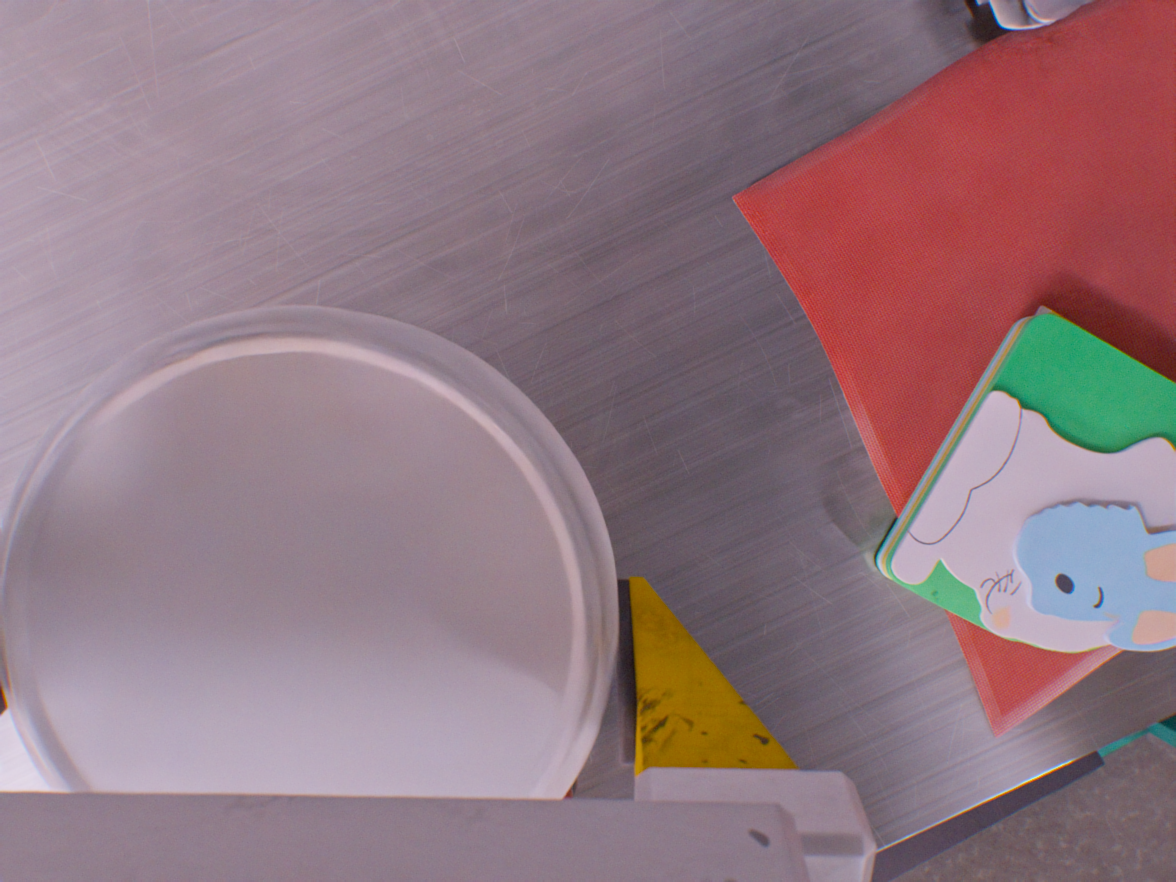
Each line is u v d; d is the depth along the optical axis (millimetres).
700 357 467
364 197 461
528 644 124
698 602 472
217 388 122
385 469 122
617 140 462
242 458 123
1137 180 466
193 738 126
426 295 464
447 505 123
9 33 456
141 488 123
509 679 124
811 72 462
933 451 469
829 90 462
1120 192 466
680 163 463
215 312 463
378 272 463
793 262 464
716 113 462
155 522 124
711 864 77
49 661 126
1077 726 478
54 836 79
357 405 122
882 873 1146
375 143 460
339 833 79
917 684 476
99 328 462
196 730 126
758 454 470
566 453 123
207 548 124
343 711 125
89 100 457
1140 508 450
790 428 469
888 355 467
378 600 124
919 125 462
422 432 122
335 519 123
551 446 122
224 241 461
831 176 463
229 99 458
